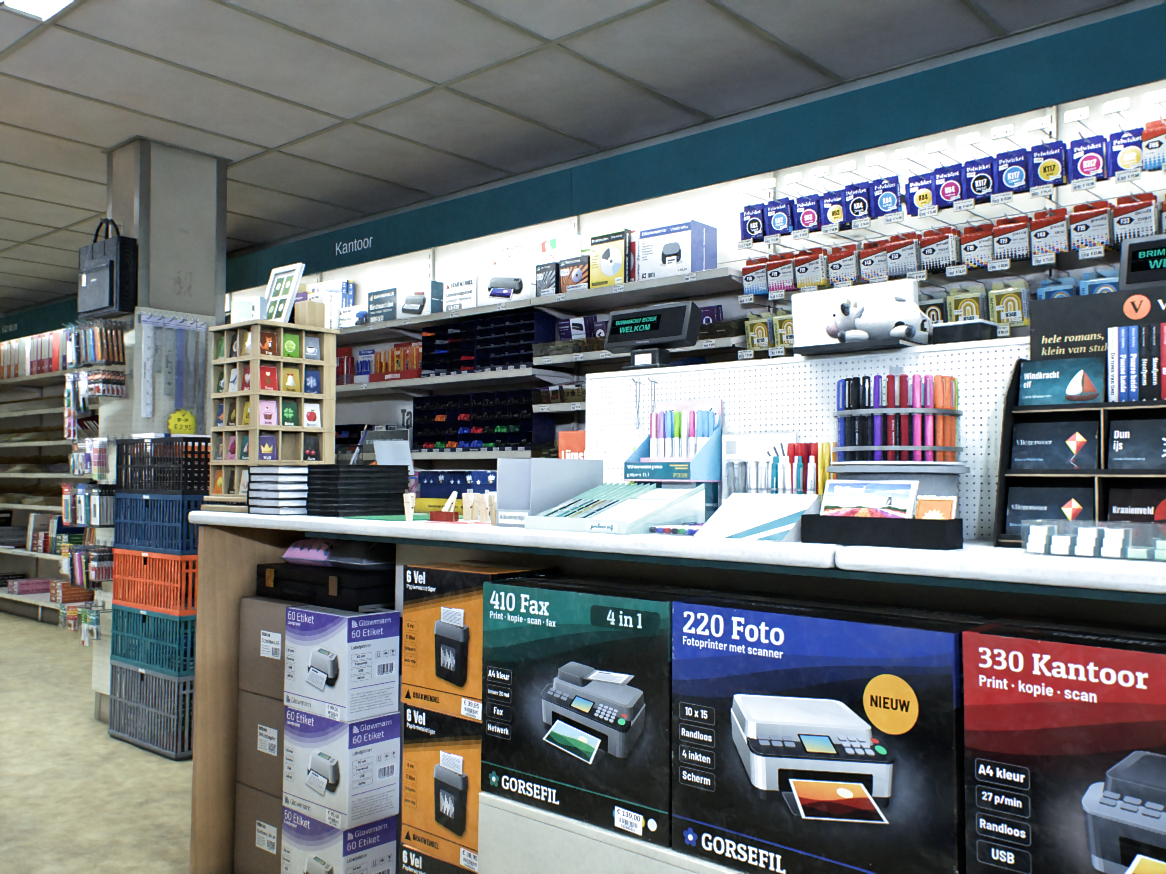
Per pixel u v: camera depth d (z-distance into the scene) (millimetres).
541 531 1952
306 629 2658
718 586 2017
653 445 2141
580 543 1877
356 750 2542
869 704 1519
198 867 2846
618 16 3363
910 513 1569
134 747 4259
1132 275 1626
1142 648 1297
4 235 6584
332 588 2707
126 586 4559
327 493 2528
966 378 1771
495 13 3359
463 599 2180
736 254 4145
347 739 2528
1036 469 1558
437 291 5061
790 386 2002
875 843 1508
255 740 2858
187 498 4095
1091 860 1315
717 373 2118
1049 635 1394
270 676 2818
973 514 1756
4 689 5410
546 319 4590
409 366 5132
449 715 2196
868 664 1523
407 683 2293
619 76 3860
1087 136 3274
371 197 5572
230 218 6064
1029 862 1365
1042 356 1679
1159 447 1466
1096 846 1312
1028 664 1371
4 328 8378
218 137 4619
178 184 4765
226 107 4243
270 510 2620
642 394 2250
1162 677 1267
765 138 3579
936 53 3661
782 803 1613
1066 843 1335
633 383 2268
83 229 6390
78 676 5749
